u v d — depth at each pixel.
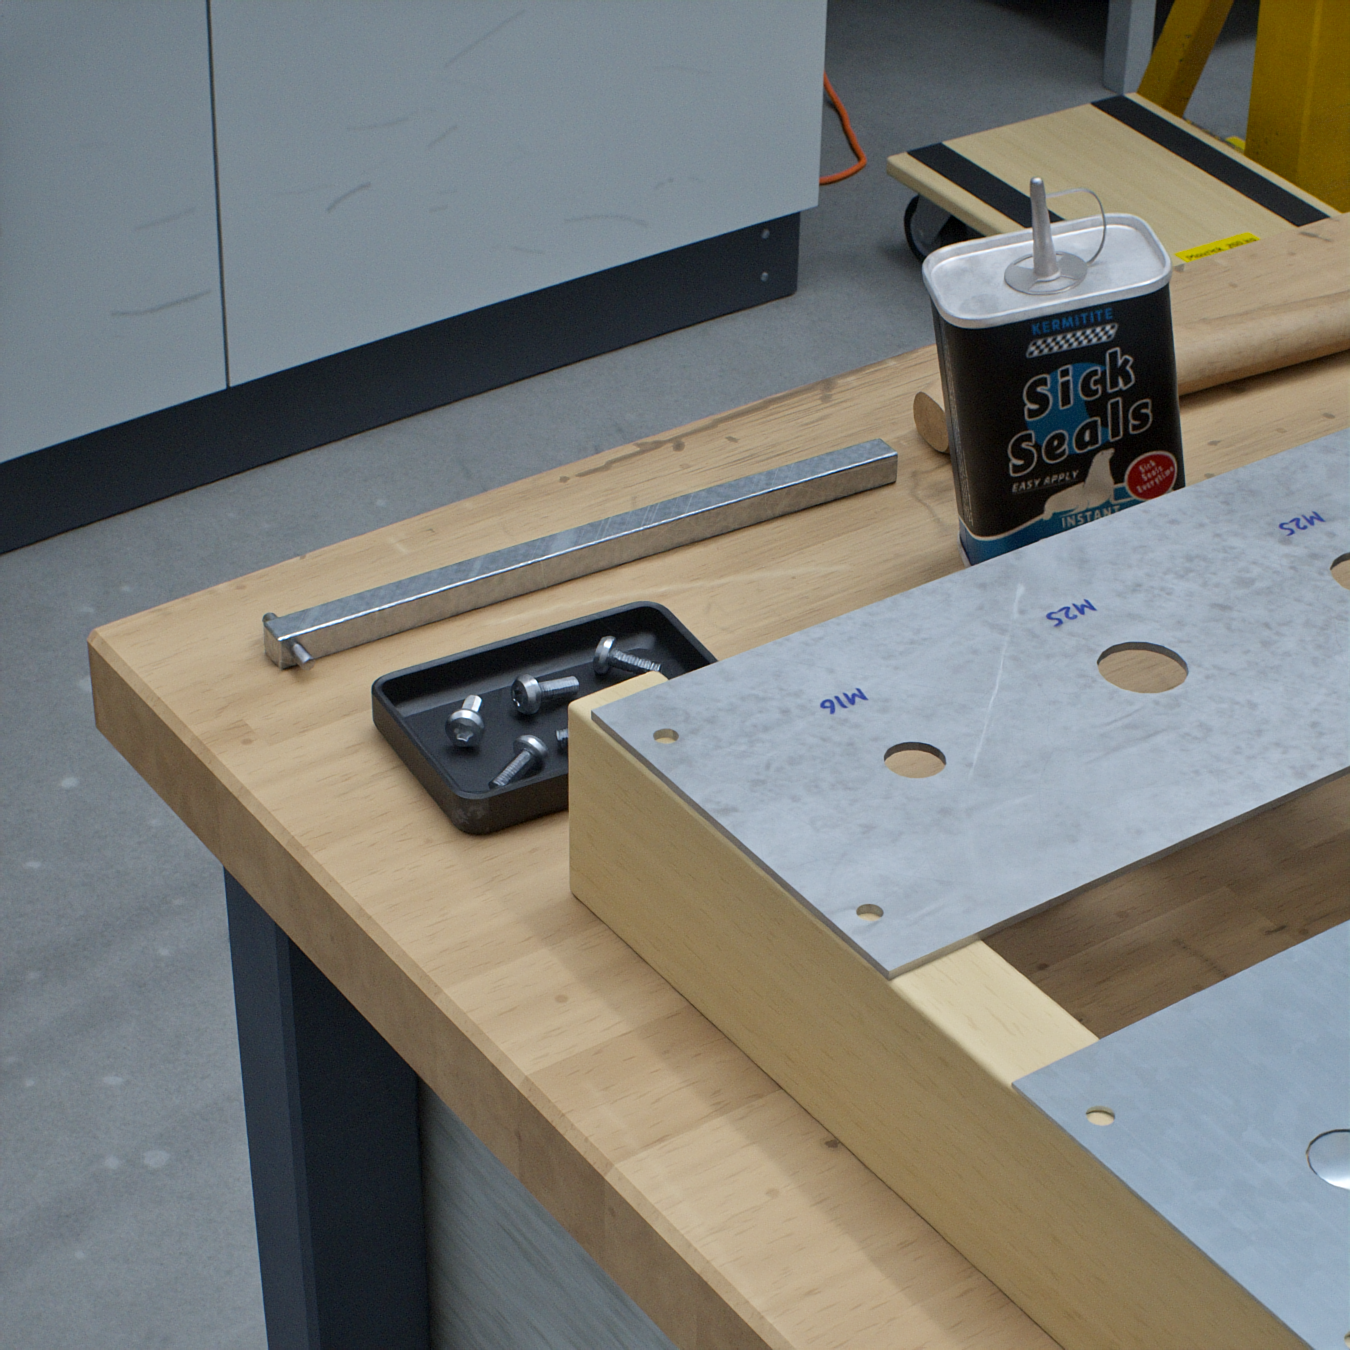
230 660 1.054
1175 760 0.912
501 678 1.043
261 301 2.721
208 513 2.791
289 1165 1.155
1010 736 0.918
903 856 0.875
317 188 2.692
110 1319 2.071
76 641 2.641
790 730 0.916
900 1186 0.872
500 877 0.974
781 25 2.891
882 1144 0.872
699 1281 0.858
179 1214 2.146
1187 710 0.931
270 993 1.111
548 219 2.856
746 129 2.933
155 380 2.699
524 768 0.999
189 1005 2.305
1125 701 0.933
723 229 2.981
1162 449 1.066
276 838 0.989
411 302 2.816
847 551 1.114
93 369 2.656
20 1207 2.144
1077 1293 0.820
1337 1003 0.837
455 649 1.062
